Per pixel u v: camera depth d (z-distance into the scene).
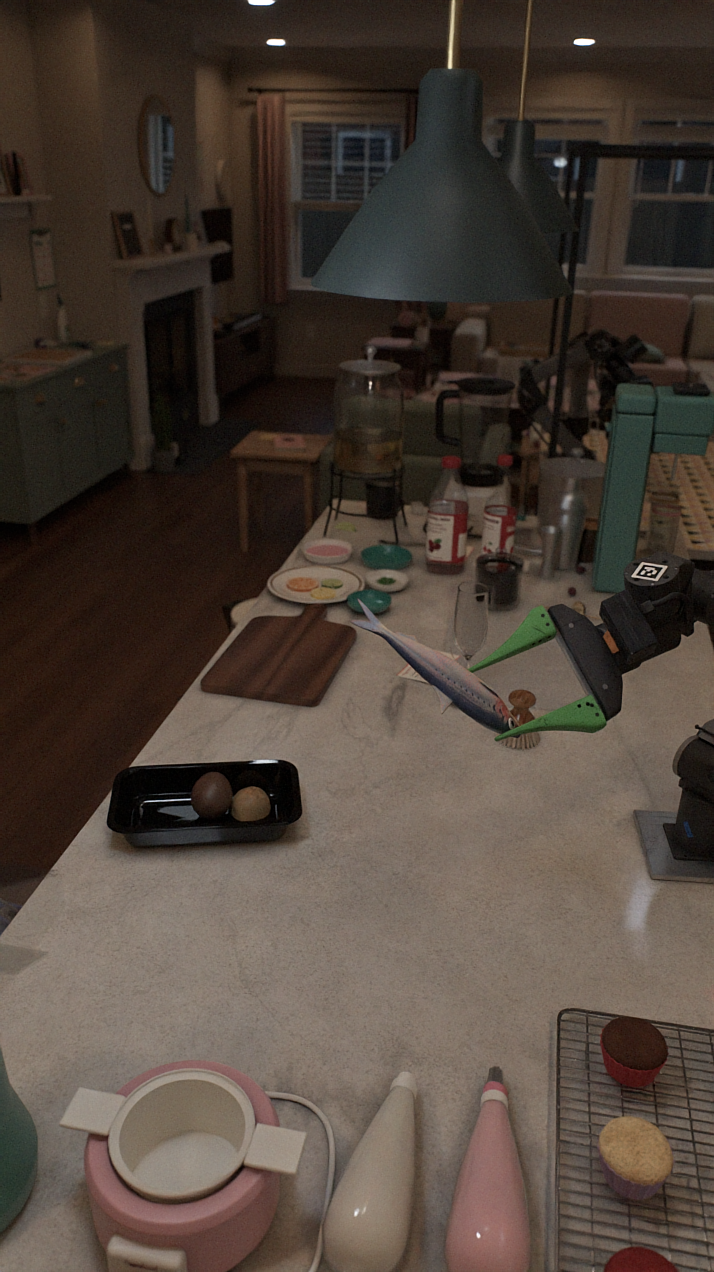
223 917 1.236
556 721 1.077
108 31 5.340
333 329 8.832
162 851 1.352
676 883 1.312
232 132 8.321
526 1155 0.946
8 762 3.193
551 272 0.884
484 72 7.756
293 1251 0.859
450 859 1.348
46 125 5.422
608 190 7.906
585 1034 1.080
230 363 7.652
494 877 1.316
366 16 6.143
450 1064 1.040
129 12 5.554
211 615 4.256
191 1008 1.102
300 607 2.103
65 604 4.331
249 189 8.483
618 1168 0.876
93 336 5.871
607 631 1.085
